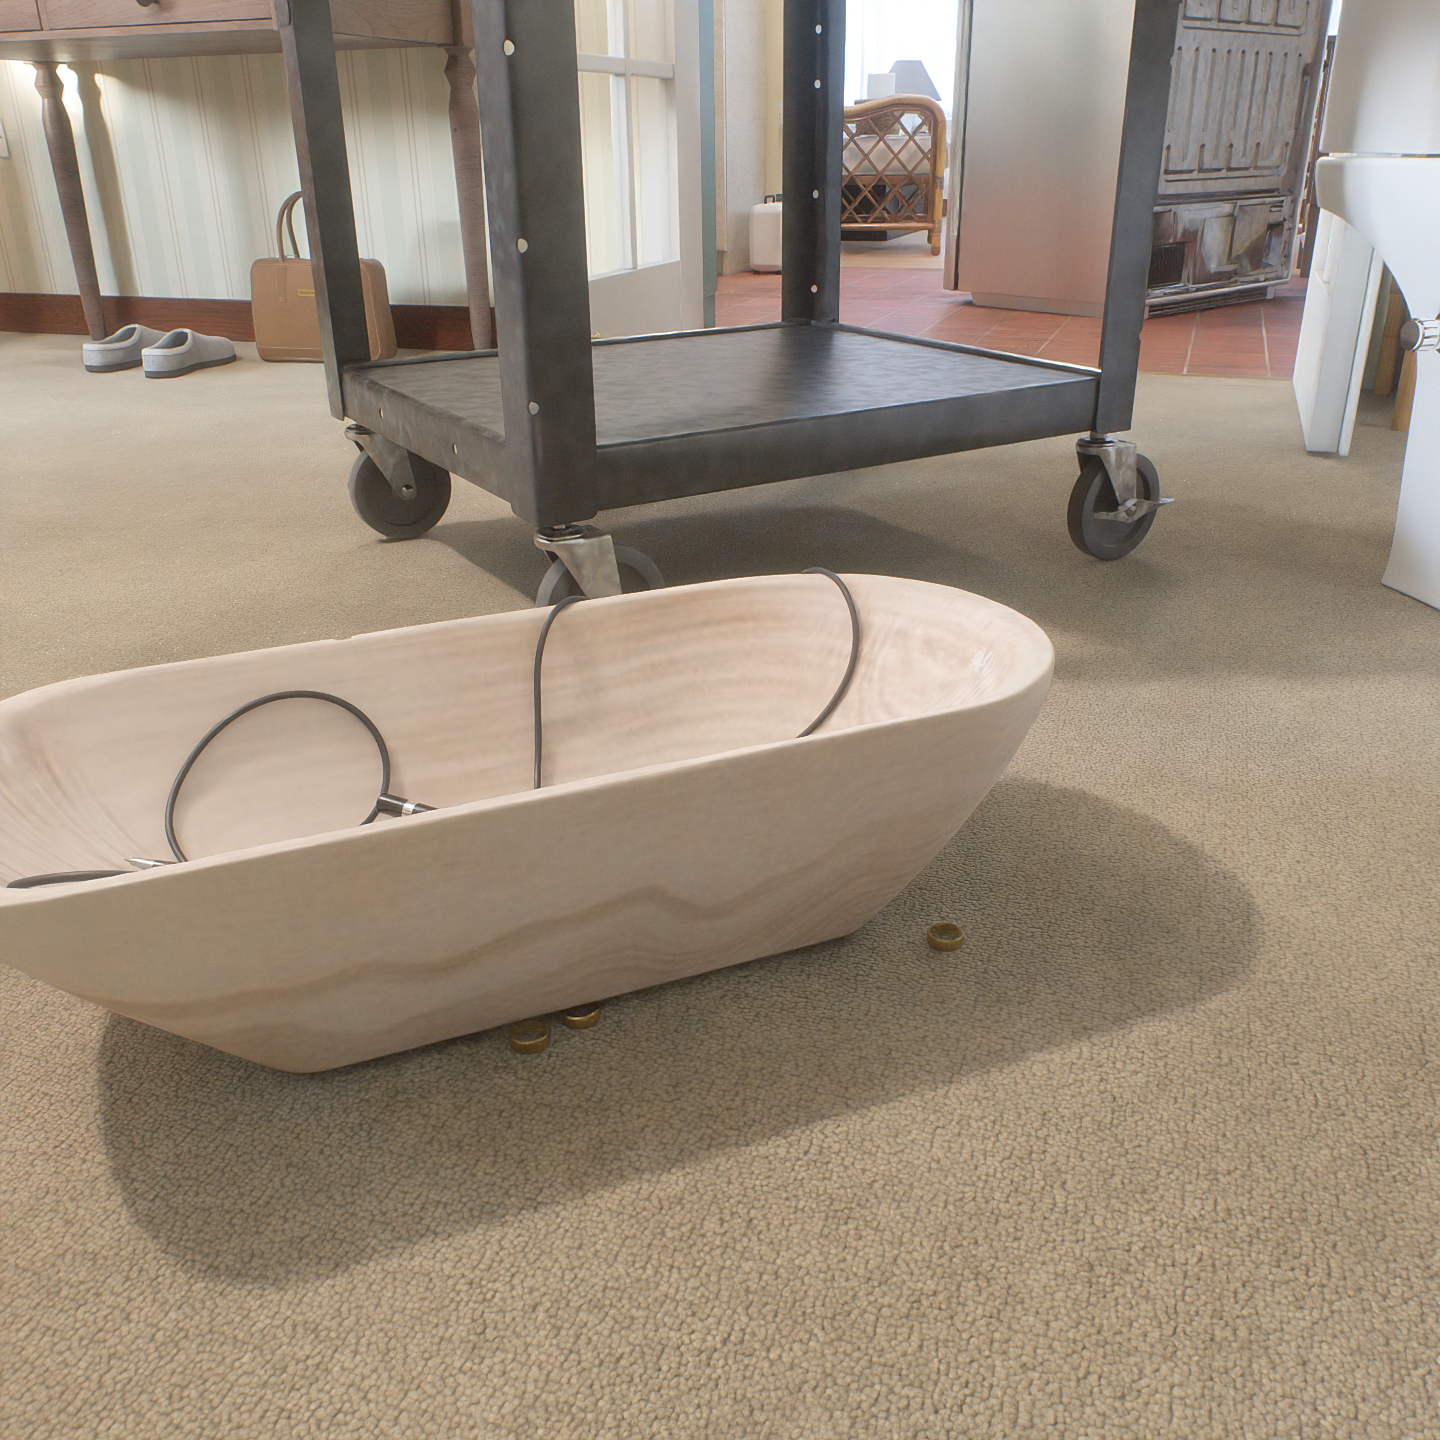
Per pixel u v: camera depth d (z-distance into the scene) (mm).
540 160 948
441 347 2951
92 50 2617
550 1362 503
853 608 877
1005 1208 572
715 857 658
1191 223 3262
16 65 3061
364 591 1372
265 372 2705
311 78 1362
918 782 685
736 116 4356
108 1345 512
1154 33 1198
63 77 3031
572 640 858
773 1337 512
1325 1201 573
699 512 1645
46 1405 488
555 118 943
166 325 3179
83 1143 617
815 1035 684
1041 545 1494
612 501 1077
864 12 7653
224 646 1227
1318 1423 475
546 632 844
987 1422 477
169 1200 583
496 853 596
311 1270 545
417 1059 670
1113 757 984
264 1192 586
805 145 1683
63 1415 484
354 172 2876
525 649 847
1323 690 1096
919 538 1526
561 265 983
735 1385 492
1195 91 3117
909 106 4944
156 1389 494
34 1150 613
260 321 2784
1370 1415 477
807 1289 533
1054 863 842
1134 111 1217
